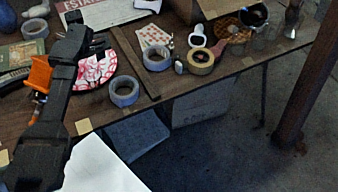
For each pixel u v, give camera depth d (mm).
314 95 1606
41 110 1194
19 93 1246
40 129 640
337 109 2129
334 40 1342
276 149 1905
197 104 1890
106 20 1547
